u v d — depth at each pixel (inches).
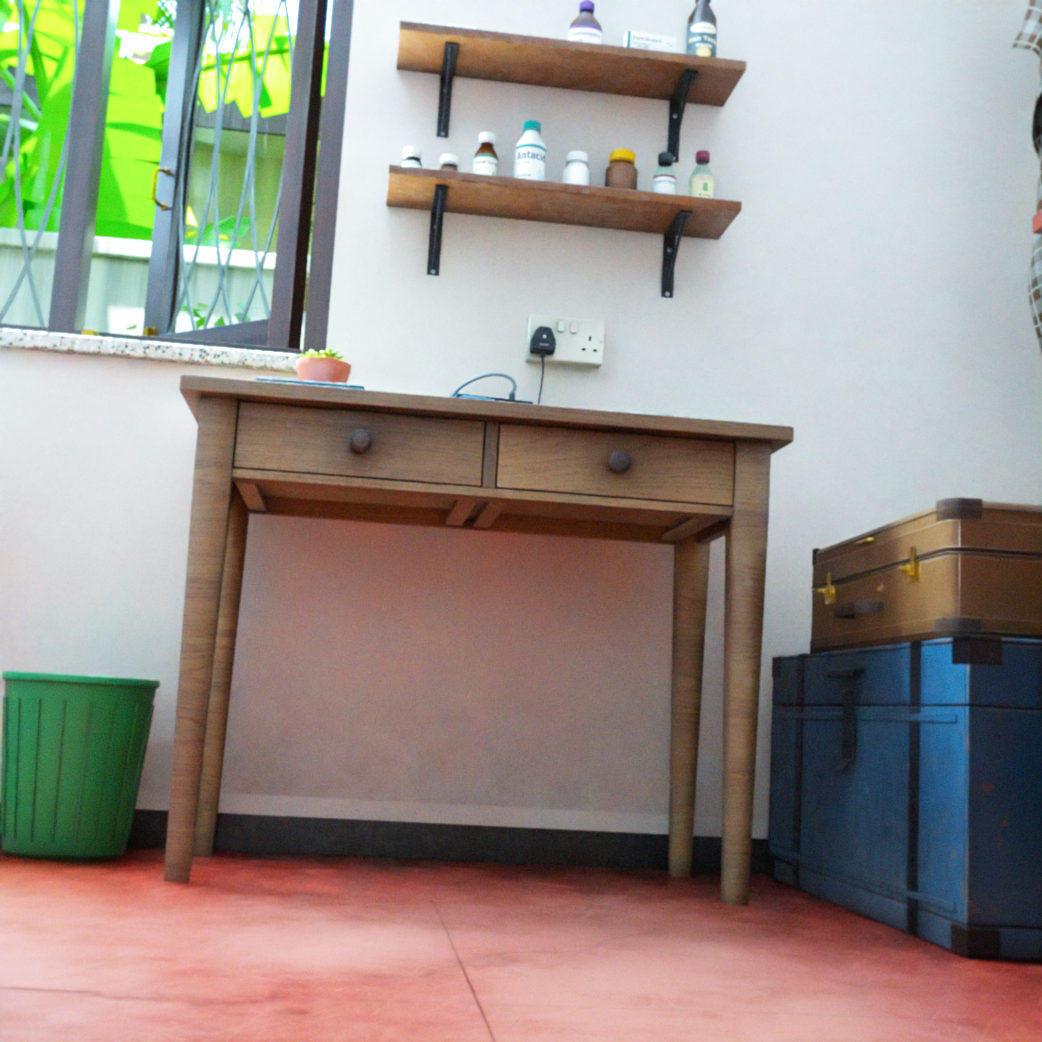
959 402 104.90
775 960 61.26
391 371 99.47
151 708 87.39
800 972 58.55
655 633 99.27
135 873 78.50
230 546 91.78
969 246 106.86
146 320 112.47
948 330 105.62
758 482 82.95
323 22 107.76
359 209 100.88
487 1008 47.75
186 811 76.30
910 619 75.27
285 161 106.29
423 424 81.02
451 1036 43.30
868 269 105.47
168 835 76.02
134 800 86.54
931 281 106.02
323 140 105.16
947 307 105.88
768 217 105.01
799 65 107.15
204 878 78.05
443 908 71.57
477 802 95.92
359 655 96.29
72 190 102.08
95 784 83.00
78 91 103.21
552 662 98.00
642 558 99.93
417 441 80.82
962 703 67.32
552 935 64.71
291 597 96.25
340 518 94.10
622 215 100.17
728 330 103.29
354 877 82.49
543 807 96.46
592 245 102.84
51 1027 41.50
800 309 104.28
